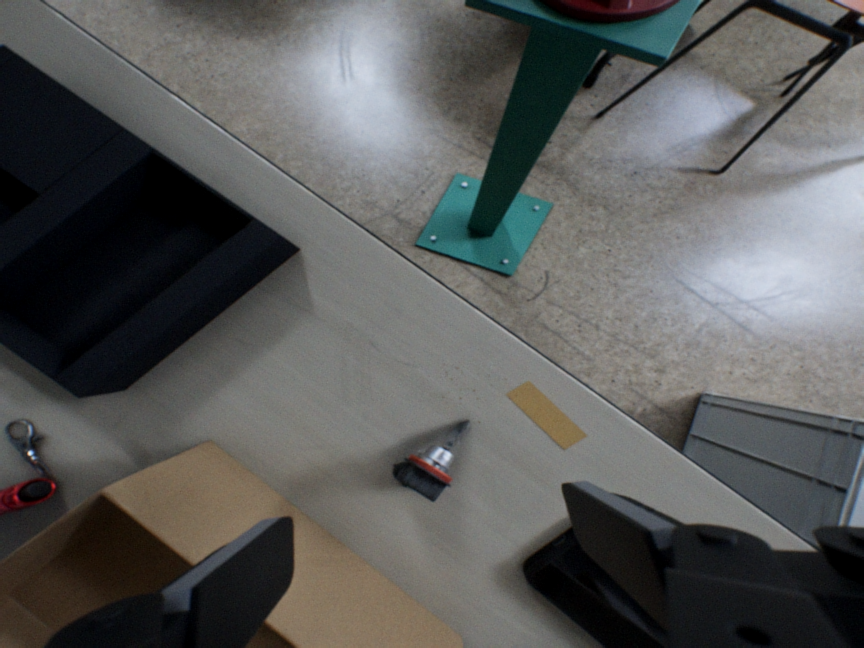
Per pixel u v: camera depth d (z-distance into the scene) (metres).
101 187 0.170
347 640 0.141
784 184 1.110
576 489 0.081
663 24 0.330
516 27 1.126
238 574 0.062
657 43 0.329
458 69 1.122
